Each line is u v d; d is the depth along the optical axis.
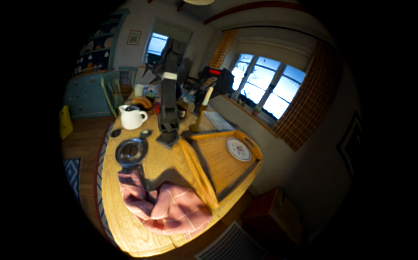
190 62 1.562
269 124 0.938
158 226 0.080
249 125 0.988
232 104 1.161
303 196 0.386
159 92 0.696
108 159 0.129
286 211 0.371
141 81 1.213
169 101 0.253
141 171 0.179
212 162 0.324
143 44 0.735
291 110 0.525
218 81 0.361
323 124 0.327
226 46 0.932
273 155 0.757
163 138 0.285
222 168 0.318
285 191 0.583
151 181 0.174
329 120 0.269
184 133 0.406
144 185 0.154
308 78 0.336
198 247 0.254
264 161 0.841
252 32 0.649
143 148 0.231
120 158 0.161
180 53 0.257
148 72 1.190
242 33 0.767
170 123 0.278
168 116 0.252
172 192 0.150
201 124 0.542
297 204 0.408
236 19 0.644
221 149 0.413
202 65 1.655
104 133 0.598
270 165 0.779
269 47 0.649
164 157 0.258
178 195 0.159
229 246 0.290
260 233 0.365
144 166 0.196
